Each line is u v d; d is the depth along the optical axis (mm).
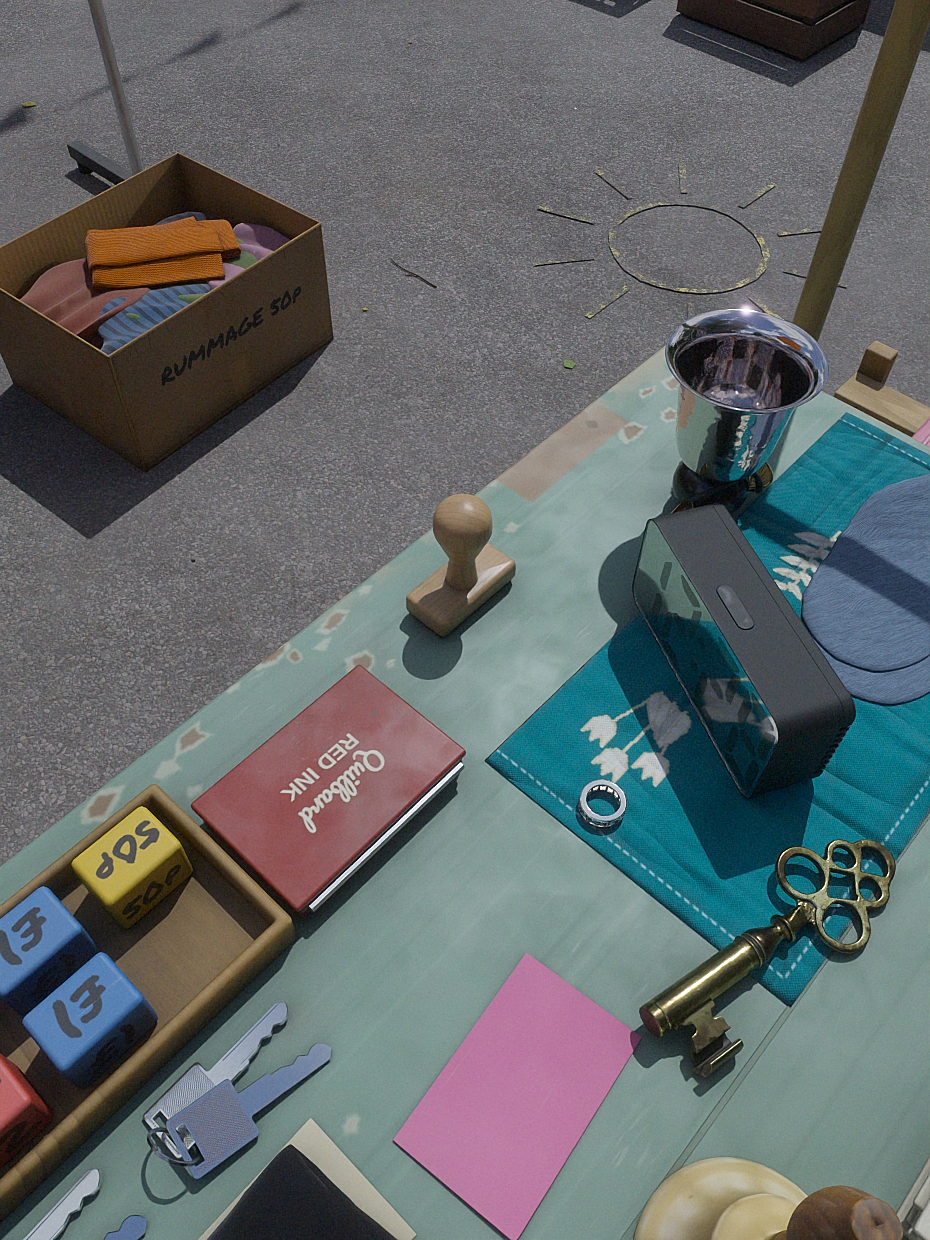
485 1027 440
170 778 513
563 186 2249
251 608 1538
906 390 1848
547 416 1799
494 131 2390
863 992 451
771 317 564
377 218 2169
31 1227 395
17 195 2213
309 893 458
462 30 2705
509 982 451
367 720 513
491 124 2410
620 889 479
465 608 560
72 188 2231
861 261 2087
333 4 2795
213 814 481
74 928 429
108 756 1384
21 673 1464
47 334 1604
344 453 1740
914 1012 446
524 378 1860
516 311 1979
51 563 1588
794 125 2417
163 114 2427
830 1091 427
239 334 1714
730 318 566
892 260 2090
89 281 1710
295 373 1864
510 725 533
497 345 1916
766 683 466
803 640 481
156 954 454
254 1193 388
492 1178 405
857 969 457
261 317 1735
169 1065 431
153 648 1492
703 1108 422
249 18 2739
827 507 627
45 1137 395
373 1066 431
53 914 432
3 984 414
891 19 578
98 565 1586
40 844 491
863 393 1131
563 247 2110
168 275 1710
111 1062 422
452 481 1701
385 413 1801
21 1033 433
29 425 1776
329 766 496
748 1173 398
